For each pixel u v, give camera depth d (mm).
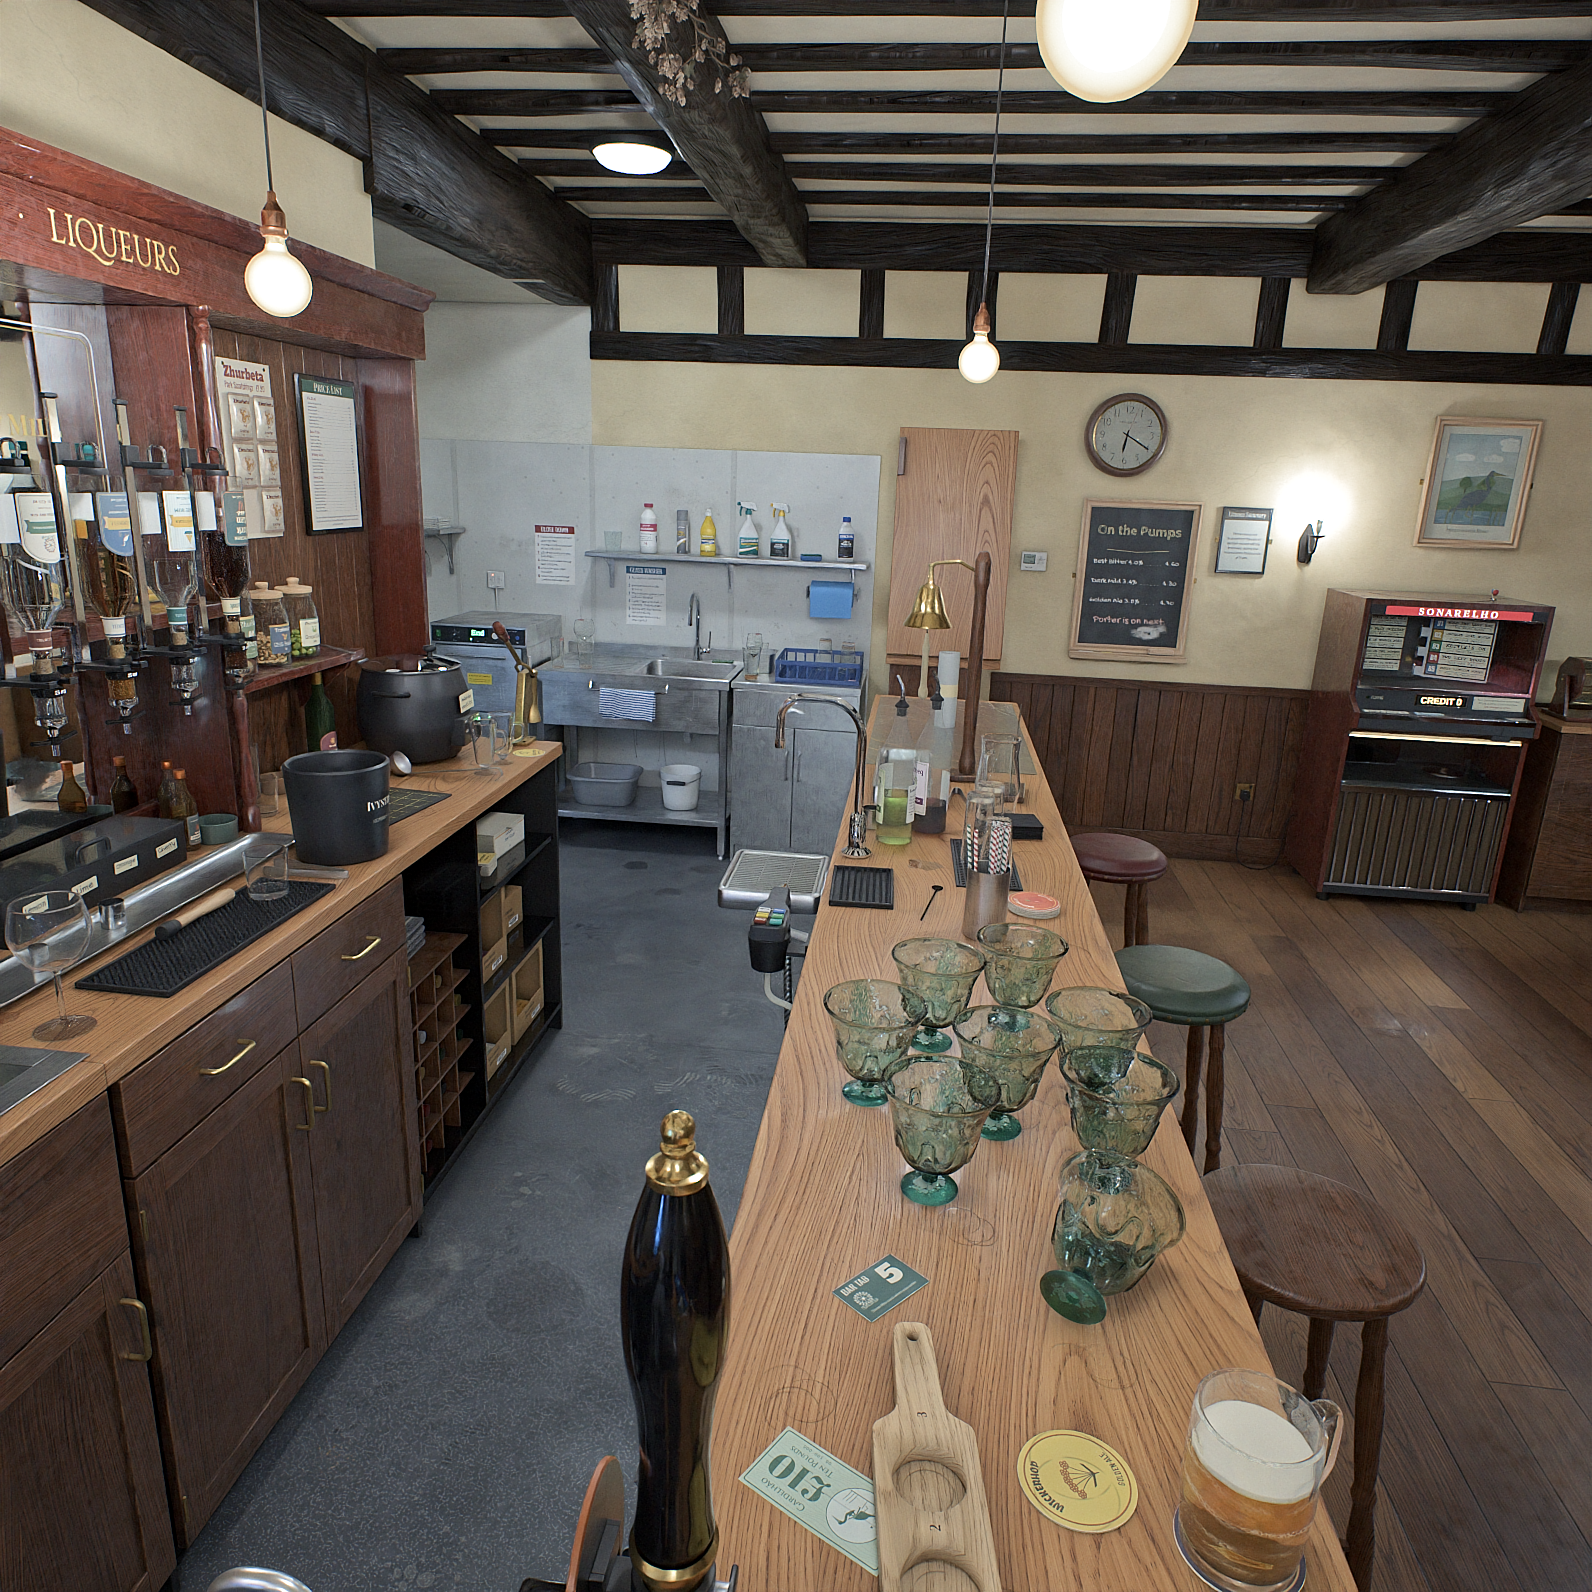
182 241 2176
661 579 5691
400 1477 2081
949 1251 1145
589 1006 3933
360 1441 2154
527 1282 2591
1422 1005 4191
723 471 5515
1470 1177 3134
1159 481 5294
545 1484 2078
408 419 3265
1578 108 2911
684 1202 527
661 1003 3976
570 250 4994
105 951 1917
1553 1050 3884
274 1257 2055
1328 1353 1852
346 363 3181
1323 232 4821
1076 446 5296
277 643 2692
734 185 3792
